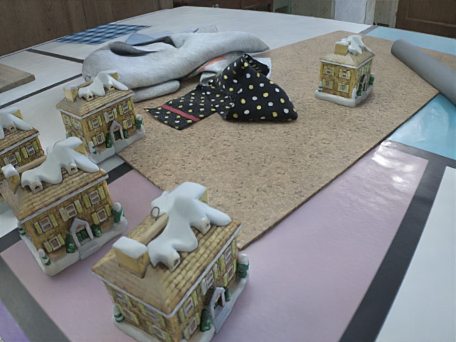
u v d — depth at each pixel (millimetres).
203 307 165
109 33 808
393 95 414
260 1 2182
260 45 528
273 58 551
